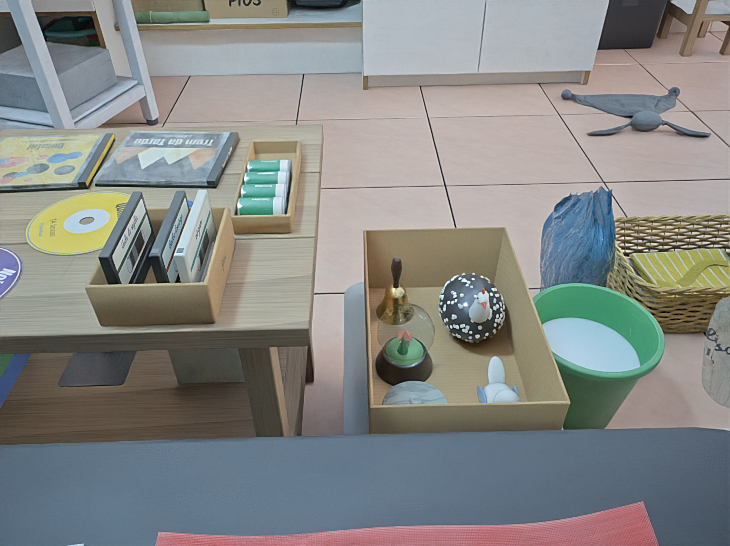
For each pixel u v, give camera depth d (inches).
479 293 30.43
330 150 69.49
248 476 12.32
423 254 35.77
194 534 11.33
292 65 87.69
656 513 11.61
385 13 76.33
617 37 93.42
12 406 33.60
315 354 44.26
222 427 32.28
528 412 25.04
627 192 61.49
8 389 34.25
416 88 83.65
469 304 31.92
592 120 74.84
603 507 11.72
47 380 35.05
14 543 11.31
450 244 35.33
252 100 81.05
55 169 27.54
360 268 52.18
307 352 40.12
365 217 58.45
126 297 19.03
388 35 78.08
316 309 48.13
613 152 68.21
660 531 11.34
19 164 27.94
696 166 65.42
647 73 86.76
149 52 86.08
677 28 100.28
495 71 81.47
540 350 28.19
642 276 46.91
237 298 20.89
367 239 34.97
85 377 35.11
